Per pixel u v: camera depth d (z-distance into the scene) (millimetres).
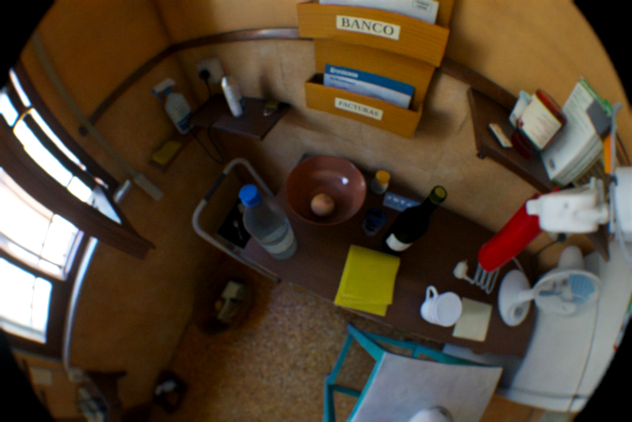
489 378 320
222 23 374
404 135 414
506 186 418
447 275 531
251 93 608
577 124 95
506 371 421
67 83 180
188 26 392
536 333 379
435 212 626
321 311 1277
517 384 307
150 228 762
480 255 289
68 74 166
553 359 205
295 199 625
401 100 387
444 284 520
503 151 206
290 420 909
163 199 793
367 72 375
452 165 490
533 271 475
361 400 380
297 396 1005
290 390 1028
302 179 657
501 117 244
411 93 364
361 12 221
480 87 267
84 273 411
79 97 252
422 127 448
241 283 1375
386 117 397
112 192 539
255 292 1350
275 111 570
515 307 411
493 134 218
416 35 217
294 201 614
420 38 218
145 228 733
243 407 951
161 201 785
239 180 1332
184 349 1140
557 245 392
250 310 1293
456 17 184
